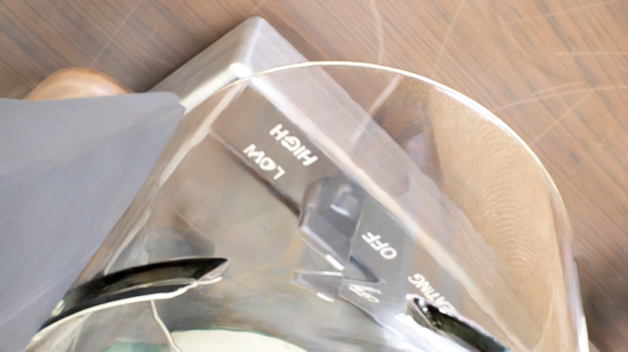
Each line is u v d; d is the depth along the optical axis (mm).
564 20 294
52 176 57
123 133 70
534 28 299
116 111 72
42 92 317
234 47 297
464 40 310
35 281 69
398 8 306
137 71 355
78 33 345
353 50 324
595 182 347
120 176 76
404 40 316
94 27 341
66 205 65
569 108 322
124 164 75
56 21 342
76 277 85
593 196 353
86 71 315
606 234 369
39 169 54
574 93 316
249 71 291
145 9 329
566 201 359
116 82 320
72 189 63
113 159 70
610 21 289
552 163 345
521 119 332
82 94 313
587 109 320
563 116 326
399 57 322
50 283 75
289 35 325
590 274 391
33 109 61
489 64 315
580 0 286
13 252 58
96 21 338
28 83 373
